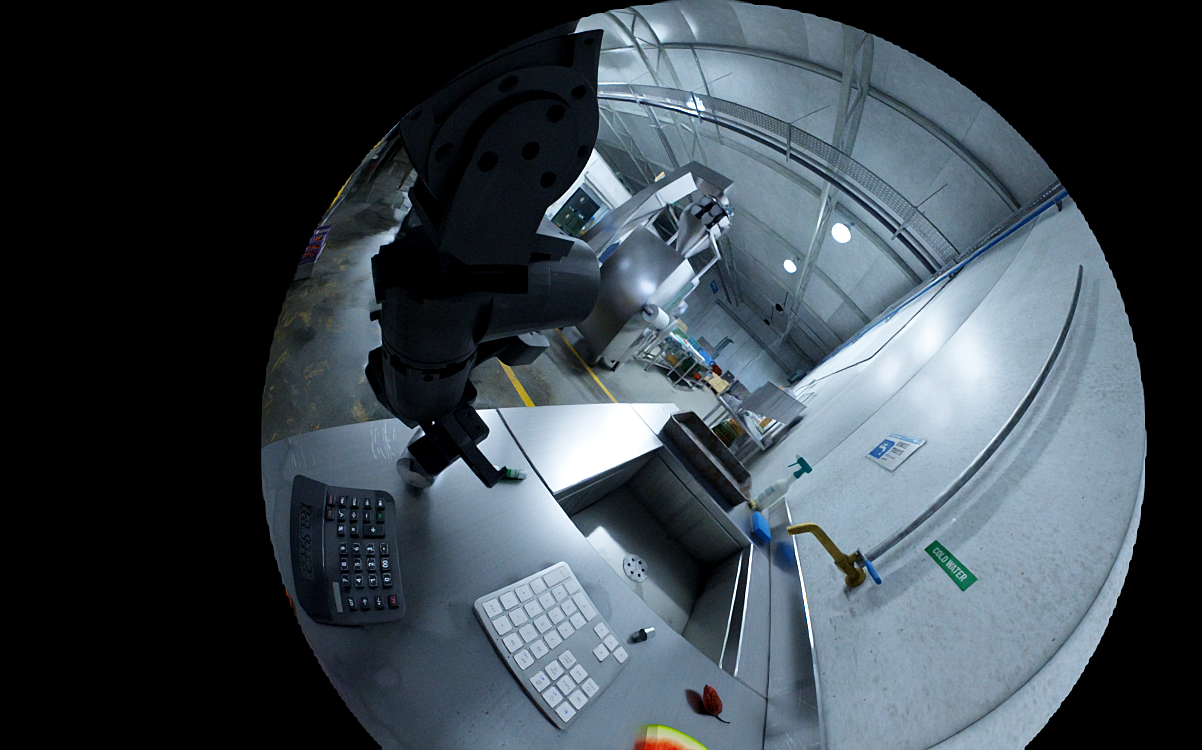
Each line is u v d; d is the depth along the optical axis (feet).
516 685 0.430
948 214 5.902
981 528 0.887
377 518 0.365
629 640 0.825
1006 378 1.330
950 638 0.627
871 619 1.073
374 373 0.286
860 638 1.021
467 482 0.743
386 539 0.368
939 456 1.619
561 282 0.350
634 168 26.677
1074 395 0.553
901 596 1.039
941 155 3.523
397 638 0.253
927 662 0.627
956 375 2.160
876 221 10.225
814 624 1.358
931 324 4.333
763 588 1.899
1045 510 0.554
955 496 1.212
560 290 0.357
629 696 0.637
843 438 3.807
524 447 1.095
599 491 1.868
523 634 0.543
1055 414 0.697
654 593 1.854
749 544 2.408
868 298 17.449
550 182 0.166
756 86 5.634
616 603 0.917
